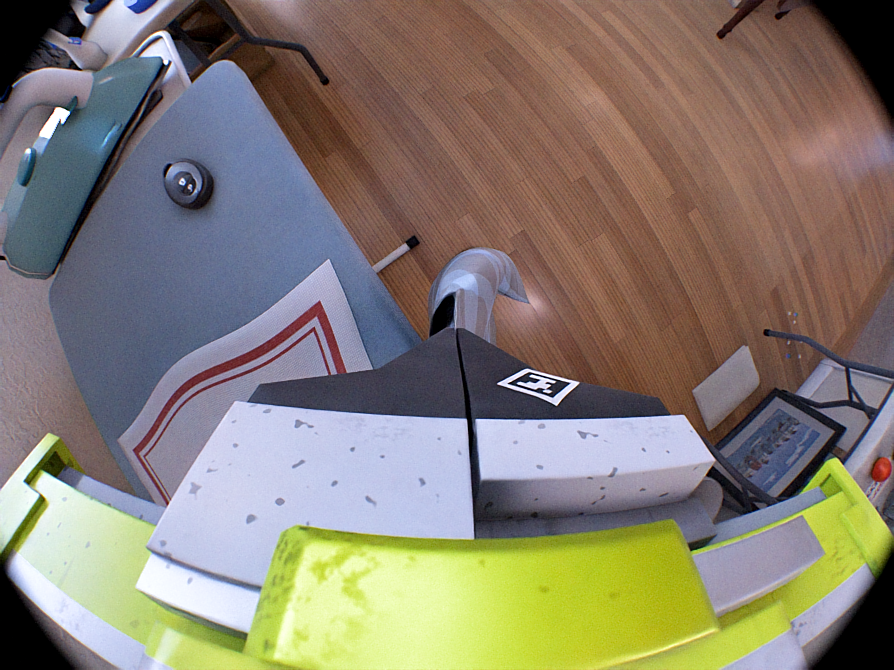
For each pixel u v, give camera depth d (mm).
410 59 994
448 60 988
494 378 67
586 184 1014
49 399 265
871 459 327
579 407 56
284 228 210
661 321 1048
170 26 505
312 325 216
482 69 985
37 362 265
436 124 1021
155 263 220
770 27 806
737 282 1008
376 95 1018
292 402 54
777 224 962
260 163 206
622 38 924
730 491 878
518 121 1003
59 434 260
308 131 1046
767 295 1001
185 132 206
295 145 1054
